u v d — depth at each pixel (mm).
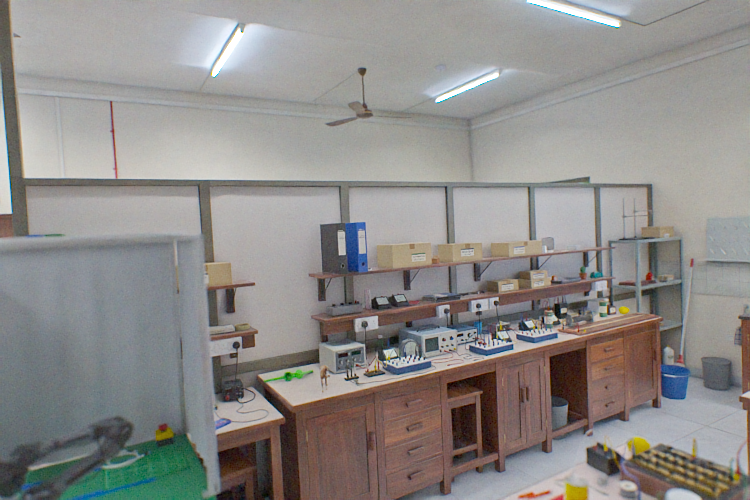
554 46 4895
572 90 6272
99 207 2726
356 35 4376
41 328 1918
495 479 3294
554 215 4658
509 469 3419
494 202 4259
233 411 2716
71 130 5193
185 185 2942
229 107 6012
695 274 5096
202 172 5882
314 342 3403
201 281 1613
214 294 3027
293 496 2855
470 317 4134
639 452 1917
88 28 3967
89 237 1666
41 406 1924
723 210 4834
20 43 4195
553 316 4278
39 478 1819
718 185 4859
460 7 3916
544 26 4380
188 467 1844
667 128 5258
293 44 4513
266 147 6282
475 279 4140
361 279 3589
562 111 6427
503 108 7353
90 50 4422
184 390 2167
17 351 1878
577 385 3982
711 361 4944
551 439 3640
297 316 3336
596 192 4940
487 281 4136
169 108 5685
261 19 3957
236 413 2683
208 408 1630
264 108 6262
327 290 3449
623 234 5223
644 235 5203
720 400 4487
